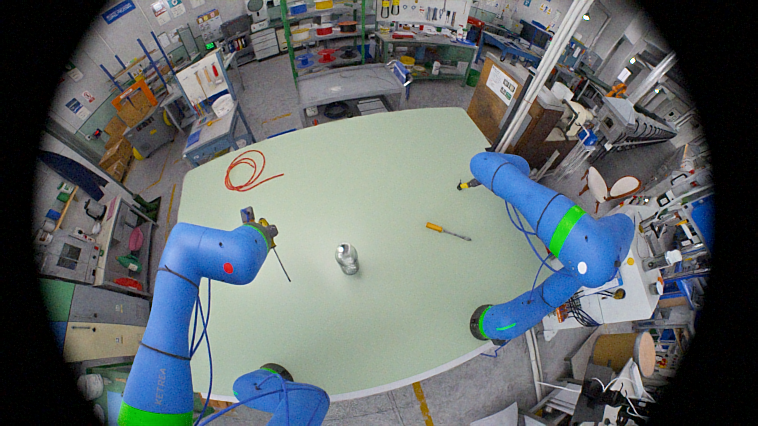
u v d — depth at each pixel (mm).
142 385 112
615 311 592
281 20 2772
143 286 1221
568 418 608
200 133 1169
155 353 158
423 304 780
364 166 1044
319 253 857
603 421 399
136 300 1058
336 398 604
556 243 326
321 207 945
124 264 1052
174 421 115
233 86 2565
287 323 729
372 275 826
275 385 442
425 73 2607
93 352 446
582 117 1288
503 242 892
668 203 468
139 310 1053
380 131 1153
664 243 1716
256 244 393
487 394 1160
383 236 896
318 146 1098
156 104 1749
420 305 778
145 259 1351
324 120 1643
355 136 1132
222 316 708
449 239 896
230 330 686
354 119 1195
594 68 3270
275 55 3353
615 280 612
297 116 2393
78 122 1177
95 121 1528
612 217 258
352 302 779
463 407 1125
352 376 650
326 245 873
